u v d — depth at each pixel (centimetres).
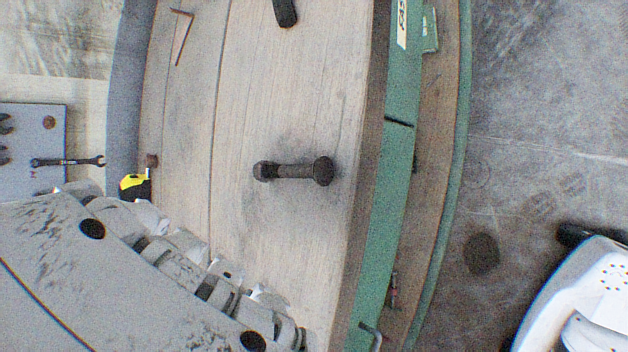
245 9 28.9
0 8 30.6
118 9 51.8
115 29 52.9
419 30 31.6
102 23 49.9
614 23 44.9
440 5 71.2
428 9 71.1
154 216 9.2
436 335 92.4
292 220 24.6
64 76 46.3
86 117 52.8
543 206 67.4
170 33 47.3
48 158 45.6
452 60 71.4
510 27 69.7
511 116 74.0
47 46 41.2
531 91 68.2
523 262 71.5
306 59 22.7
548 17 59.8
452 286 89.4
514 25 68.6
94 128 54.9
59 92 46.2
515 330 70.8
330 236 21.7
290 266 25.1
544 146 66.8
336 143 21.0
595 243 39.3
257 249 28.5
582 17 51.8
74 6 43.2
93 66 51.3
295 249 24.5
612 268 31.4
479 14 76.6
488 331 77.9
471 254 84.9
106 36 51.7
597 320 32.2
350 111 20.0
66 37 44.1
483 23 76.2
